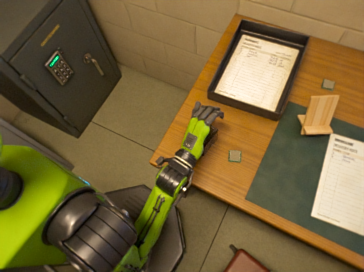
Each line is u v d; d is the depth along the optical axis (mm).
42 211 438
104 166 1700
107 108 1865
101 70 1597
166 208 710
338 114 887
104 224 454
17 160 482
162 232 1272
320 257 1395
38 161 498
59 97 1473
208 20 1212
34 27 1173
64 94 1497
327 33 988
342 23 929
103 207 477
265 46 1009
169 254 1234
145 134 1760
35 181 460
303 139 863
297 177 819
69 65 1443
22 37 1142
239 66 986
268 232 1464
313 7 929
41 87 1334
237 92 945
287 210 785
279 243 1439
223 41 1047
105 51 1673
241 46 1019
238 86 954
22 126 1871
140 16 1418
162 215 718
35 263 487
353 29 930
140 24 1477
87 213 464
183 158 690
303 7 946
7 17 1167
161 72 1815
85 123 1788
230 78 970
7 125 1141
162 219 725
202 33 1302
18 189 448
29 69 1230
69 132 1706
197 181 844
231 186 828
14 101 1688
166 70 1761
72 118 1641
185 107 951
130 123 1803
